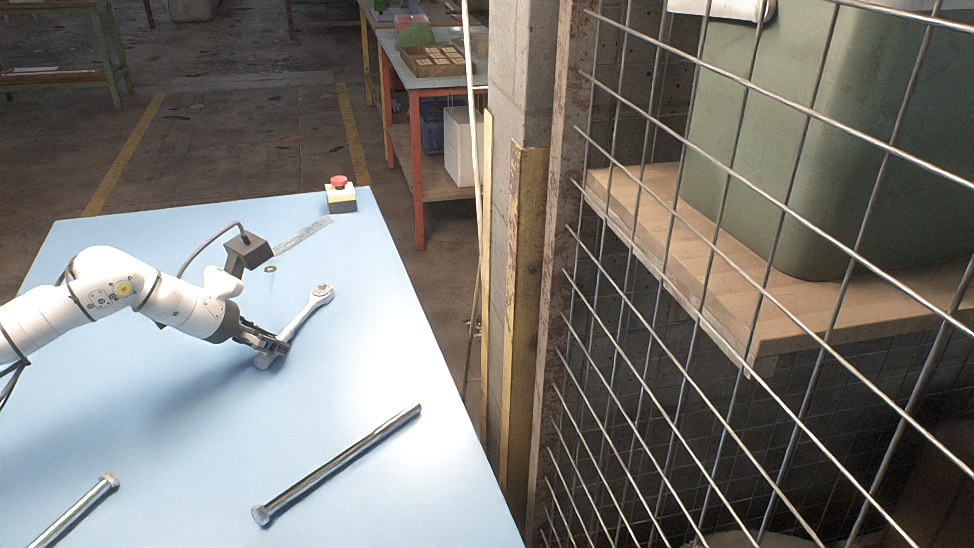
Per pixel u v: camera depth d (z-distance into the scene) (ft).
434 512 2.912
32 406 3.456
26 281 4.515
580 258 3.291
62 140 14.043
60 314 2.819
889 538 4.726
